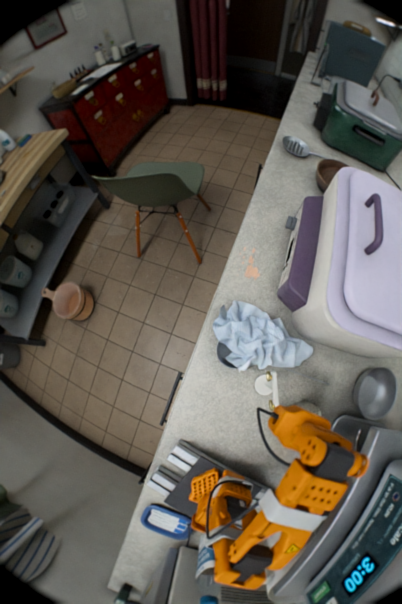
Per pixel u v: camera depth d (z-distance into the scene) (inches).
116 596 8.64
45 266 48.56
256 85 81.01
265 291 18.34
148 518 13.64
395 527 4.05
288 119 24.11
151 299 55.00
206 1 26.08
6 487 17.46
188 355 51.83
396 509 4.69
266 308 18.02
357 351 14.62
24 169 29.10
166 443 15.67
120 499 30.80
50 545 12.81
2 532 9.26
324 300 11.58
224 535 6.15
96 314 54.36
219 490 10.26
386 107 16.43
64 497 23.88
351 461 5.05
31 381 50.07
